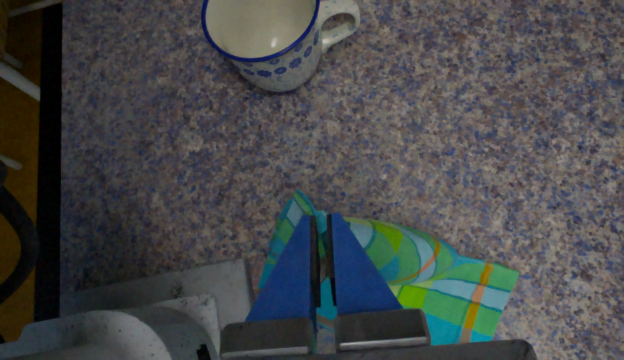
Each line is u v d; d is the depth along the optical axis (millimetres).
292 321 122
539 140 359
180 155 412
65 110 450
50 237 415
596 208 337
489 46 389
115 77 450
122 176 417
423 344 114
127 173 417
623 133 349
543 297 327
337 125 393
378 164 377
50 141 446
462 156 366
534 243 338
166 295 361
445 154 369
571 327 318
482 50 389
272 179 389
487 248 343
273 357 115
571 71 370
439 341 326
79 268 398
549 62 376
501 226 345
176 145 416
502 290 321
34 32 1590
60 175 432
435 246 269
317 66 384
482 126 370
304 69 360
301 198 175
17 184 1420
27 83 1062
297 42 316
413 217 359
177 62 442
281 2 385
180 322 320
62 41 476
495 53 386
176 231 392
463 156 366
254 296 364
